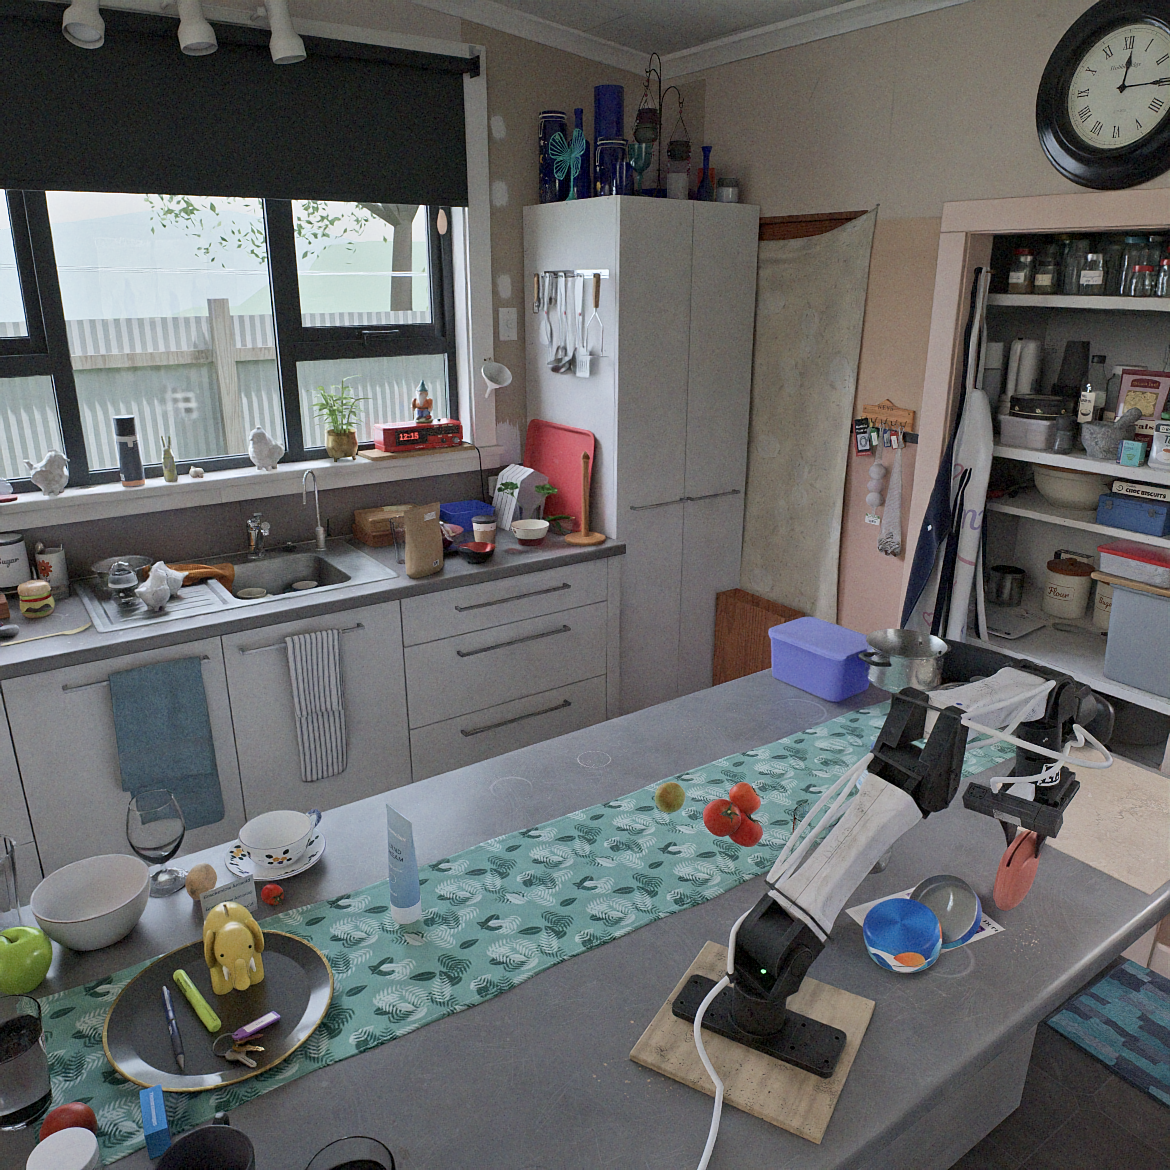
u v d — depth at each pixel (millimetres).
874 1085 1011
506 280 3243
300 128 2692
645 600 3253
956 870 1388
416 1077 1023
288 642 2435
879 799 1078
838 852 1060
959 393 2659
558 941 1239
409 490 3225
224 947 1090
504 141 3101
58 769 2217
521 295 3292
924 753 1072
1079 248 2925
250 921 1127
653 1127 961
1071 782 1292
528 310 3289
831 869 1053
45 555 2535
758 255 3143
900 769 1082
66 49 2316
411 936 1247
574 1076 1025
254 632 2418
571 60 3164
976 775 1659
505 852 1434
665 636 3356
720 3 2725
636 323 2920
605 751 1747
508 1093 1003
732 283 3106
